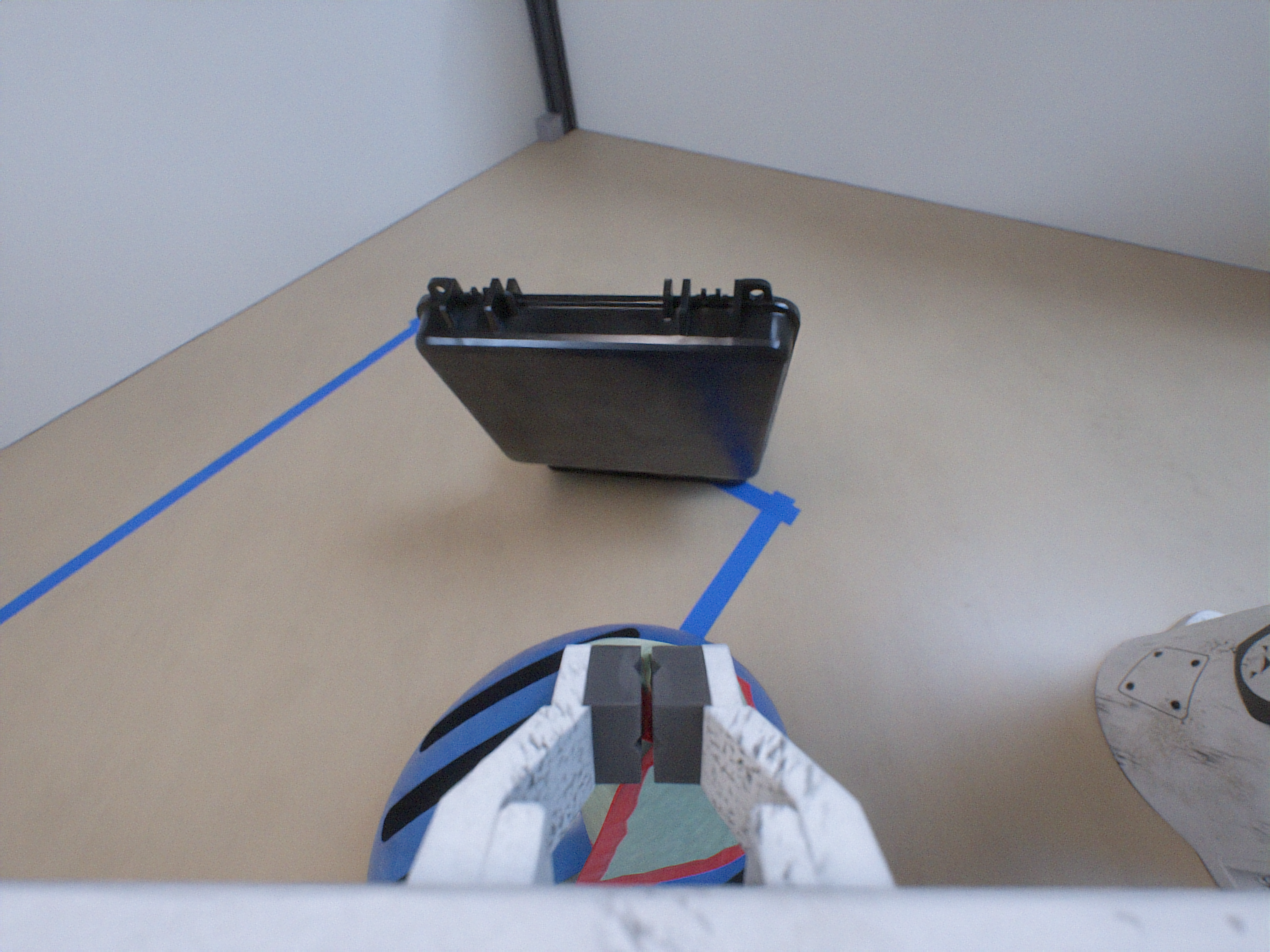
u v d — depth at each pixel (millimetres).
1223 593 359
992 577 383
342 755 355
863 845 54
